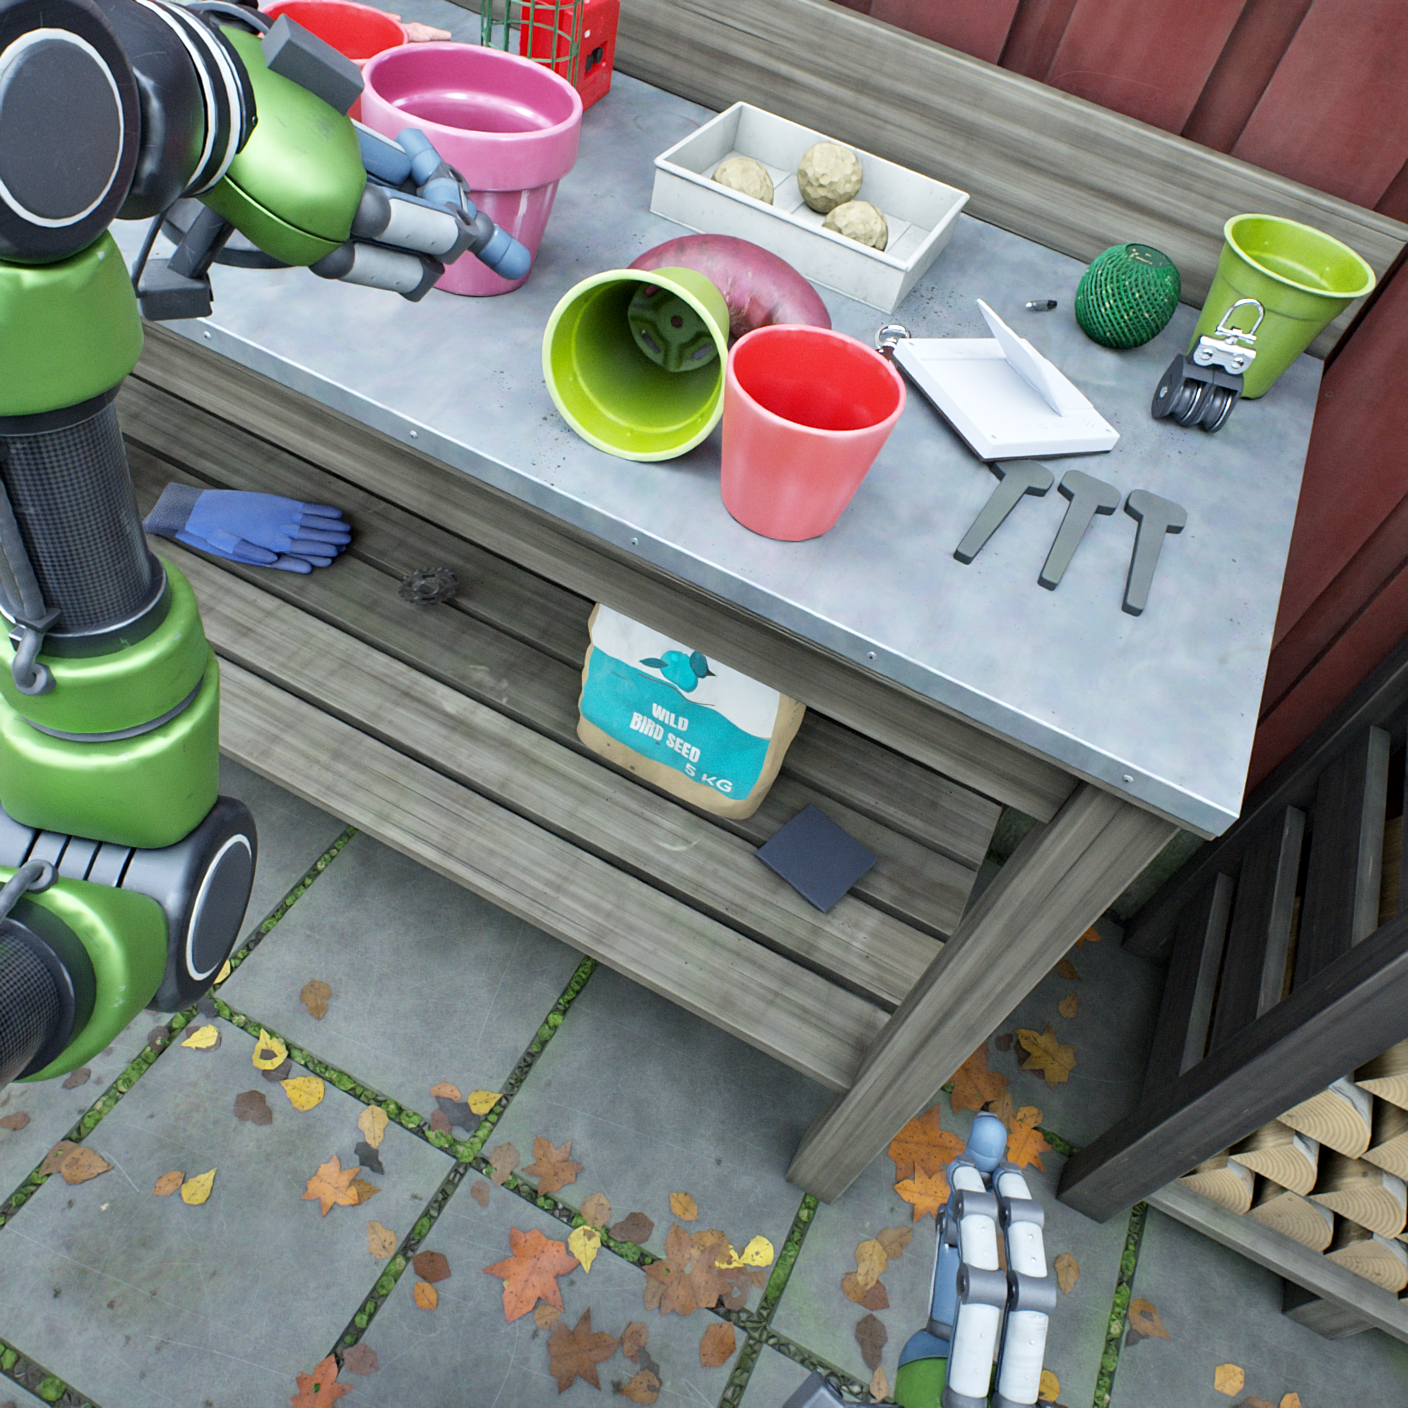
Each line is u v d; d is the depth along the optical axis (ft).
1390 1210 3.659
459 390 2.400
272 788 4.820
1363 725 3.847
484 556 4.769
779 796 4.254
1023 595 2.324
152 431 4.867
